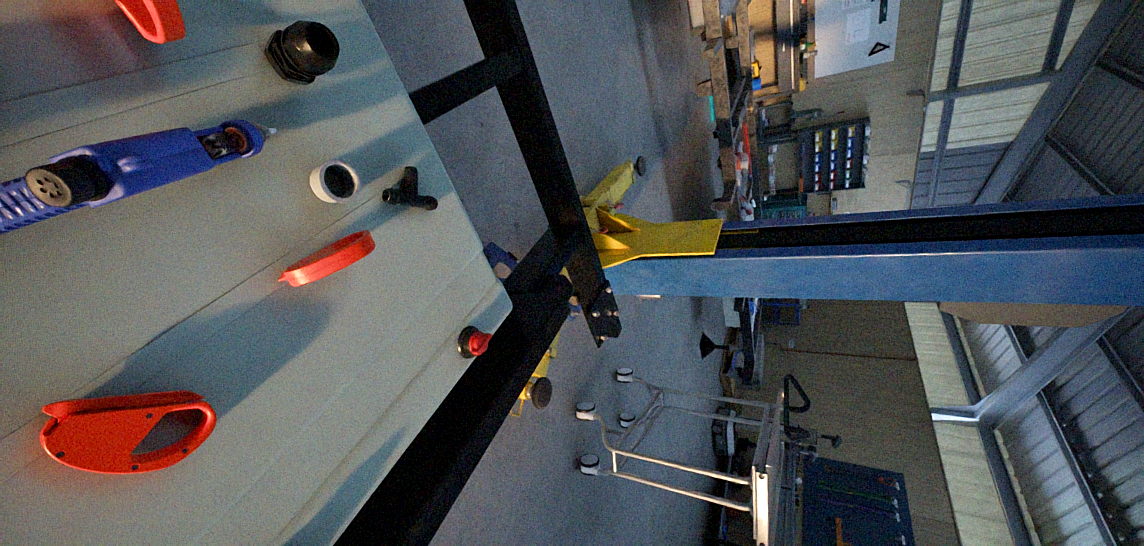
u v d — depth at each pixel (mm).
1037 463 4494
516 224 1671
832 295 1471
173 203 349
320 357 454
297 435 436
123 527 325
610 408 2464
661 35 3296
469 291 656
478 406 670
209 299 370
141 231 332
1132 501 3476
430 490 568
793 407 2108
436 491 566
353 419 491
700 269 1643
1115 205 1169
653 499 3149
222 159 345
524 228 1718
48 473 293
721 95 2839
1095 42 4787
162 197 343
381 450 519
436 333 599
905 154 6088
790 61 5420
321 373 455
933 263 1264
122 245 323
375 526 550
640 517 2907
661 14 3295
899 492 4738
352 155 484
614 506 2518
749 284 1590
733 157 3061
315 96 448
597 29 2304
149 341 337
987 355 5705
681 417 3835
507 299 733
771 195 7285
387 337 526
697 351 4379
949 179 6275
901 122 5876
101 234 314
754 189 4639
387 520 552
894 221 1486
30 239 285
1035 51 5100
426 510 550
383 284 520
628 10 2696
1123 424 3676
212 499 373
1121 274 1086
